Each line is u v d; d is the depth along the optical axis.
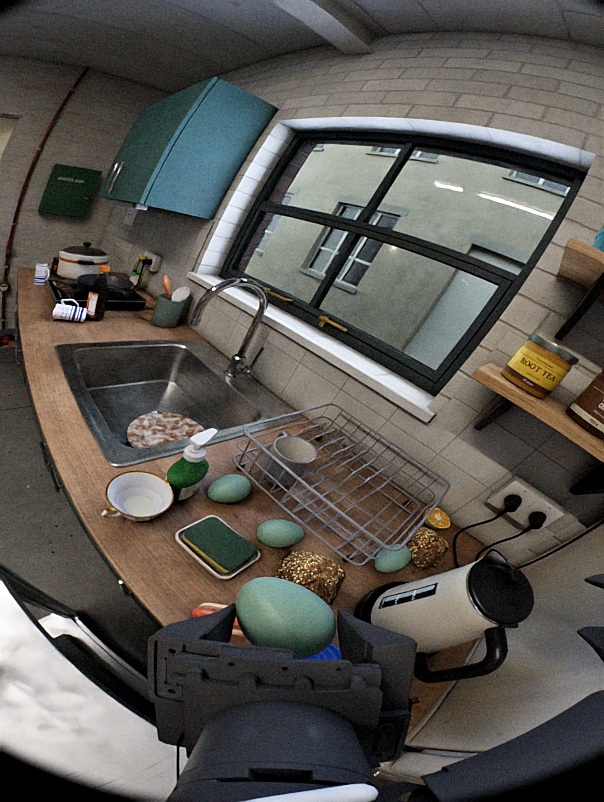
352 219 0.800
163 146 0.686
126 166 0.836
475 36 0.266
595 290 0.328
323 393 0.820
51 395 0.546
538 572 0.423
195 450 0.427
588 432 0.350
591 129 0.282
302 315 0.959
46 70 0.510
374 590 0.392
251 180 0.926
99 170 1.441
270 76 0.728
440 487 0.653
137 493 0.430
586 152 0.322
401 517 0.611
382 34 0.396
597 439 0.336
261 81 0.761
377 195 0.735
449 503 0.642
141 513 0.402
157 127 0.722
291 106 0.712
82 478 0.417
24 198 1.233
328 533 0.511
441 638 0.240
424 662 0.236
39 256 1.629
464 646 0.310
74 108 0.913
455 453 0.625
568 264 0.363
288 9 0.256
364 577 0.434
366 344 0.843
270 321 0.874
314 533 0.477
